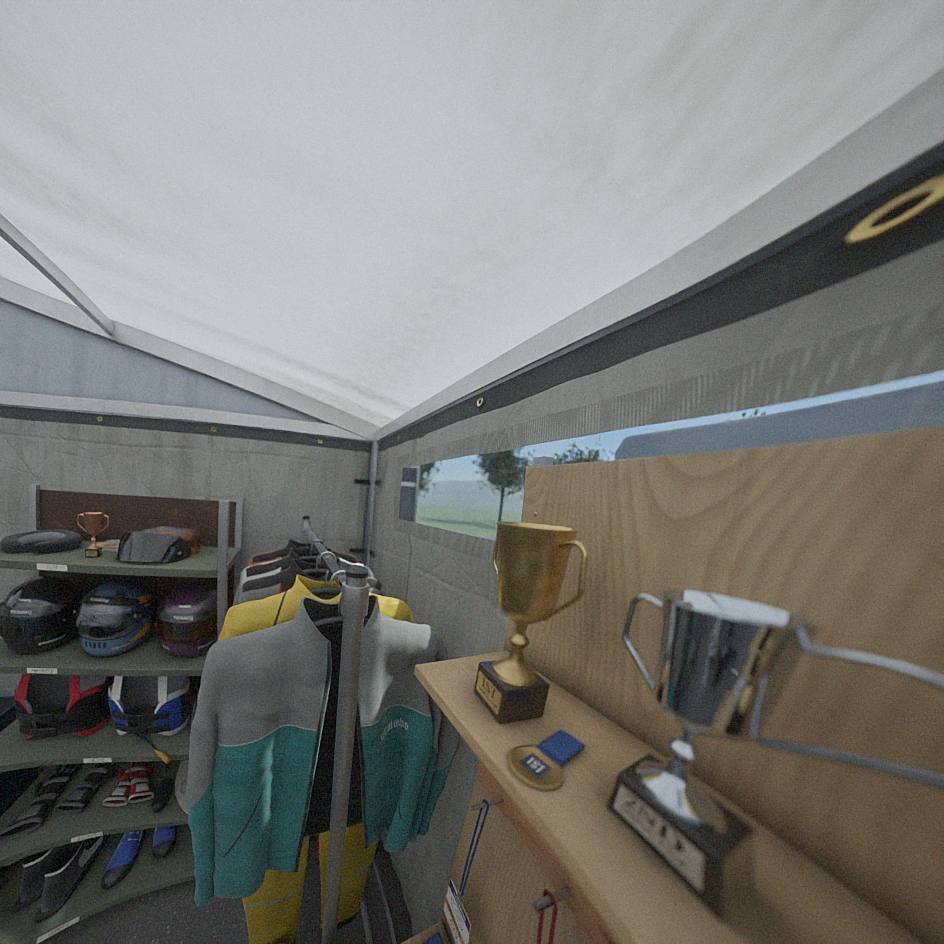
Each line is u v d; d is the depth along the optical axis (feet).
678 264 0.967
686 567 0.814
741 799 0.639
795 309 0.757
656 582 0.903
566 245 1.210
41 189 1.655
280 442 4.632
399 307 2.038
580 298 1.469
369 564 5.087
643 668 0.674
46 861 3.015
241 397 4.419
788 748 0.437
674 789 0.542
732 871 0.475
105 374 3.815
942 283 0.634
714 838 0.485
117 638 3.036
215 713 1.560
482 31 0.720
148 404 3.968
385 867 3.543
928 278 0.645
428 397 3.407
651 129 0.787
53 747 2.811
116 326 3.715
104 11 0.917
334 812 1.547
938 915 0.513
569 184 0.968
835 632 0.543
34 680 3.158
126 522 3.895
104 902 2.955
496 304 1.739
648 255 1.103
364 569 1.469
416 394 3.421
